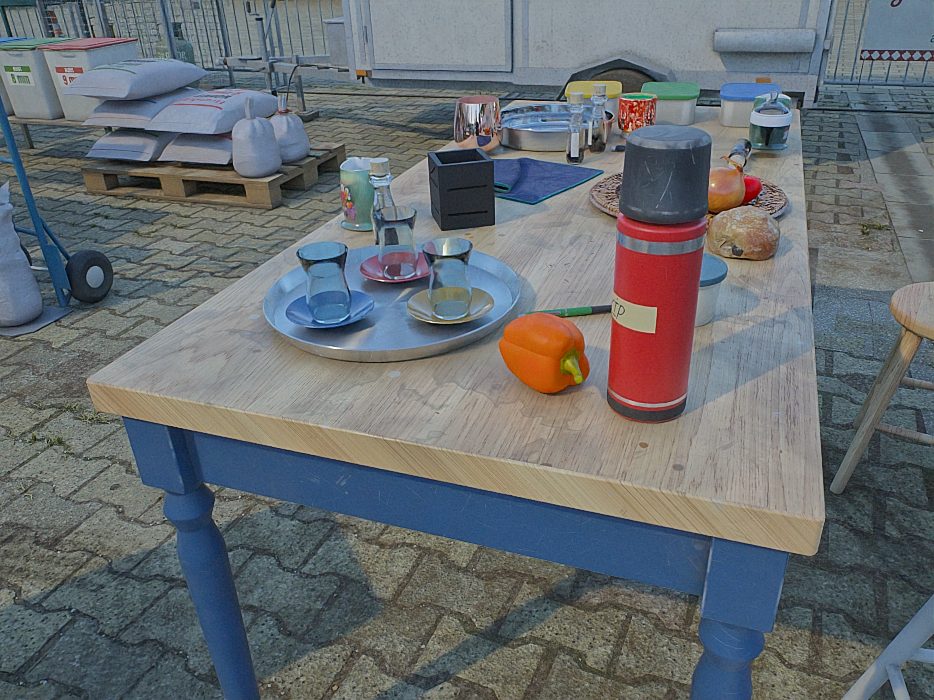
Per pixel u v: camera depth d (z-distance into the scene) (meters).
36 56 4.355
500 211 1.283
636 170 0.617
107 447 2.050
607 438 0.699
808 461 0.659
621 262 0.663
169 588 1.595
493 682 1.364
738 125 1.754
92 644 1.470
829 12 3.611
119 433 2.108
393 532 1.717
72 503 1.849
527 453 0.683
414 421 0.735
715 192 1.174
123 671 1.412
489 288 0.995
